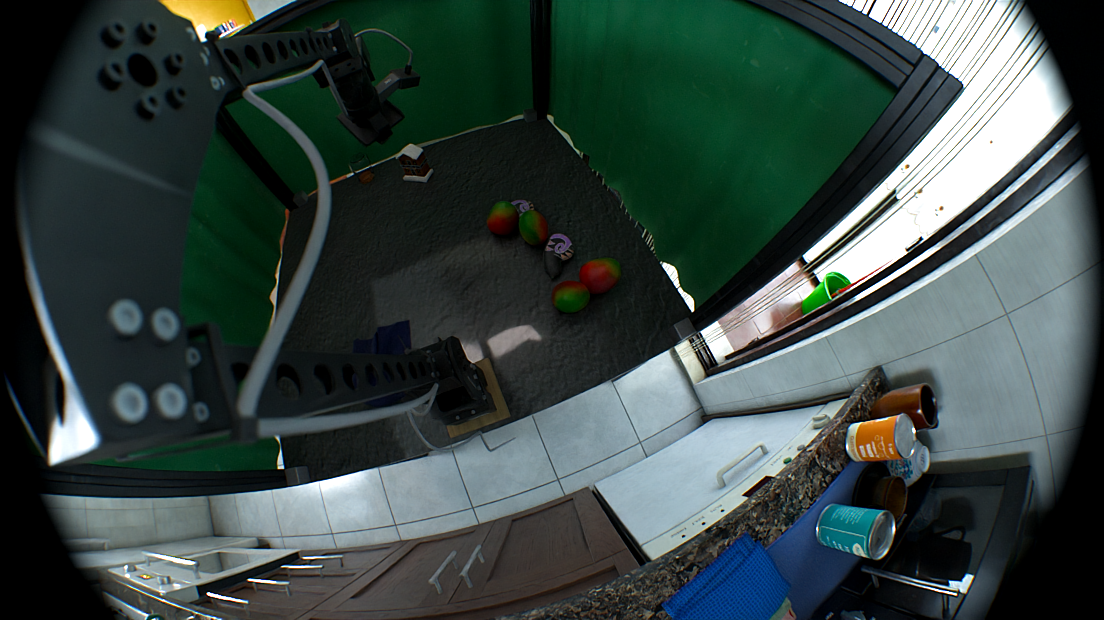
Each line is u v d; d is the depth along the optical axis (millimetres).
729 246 430
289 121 90
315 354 118
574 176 770
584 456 1091
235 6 1260
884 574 118
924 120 87
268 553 506
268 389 78
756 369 787
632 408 1186
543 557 472
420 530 907
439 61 643
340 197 752
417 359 272
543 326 566
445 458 1071
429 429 467
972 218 182
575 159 807
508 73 769
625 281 615
